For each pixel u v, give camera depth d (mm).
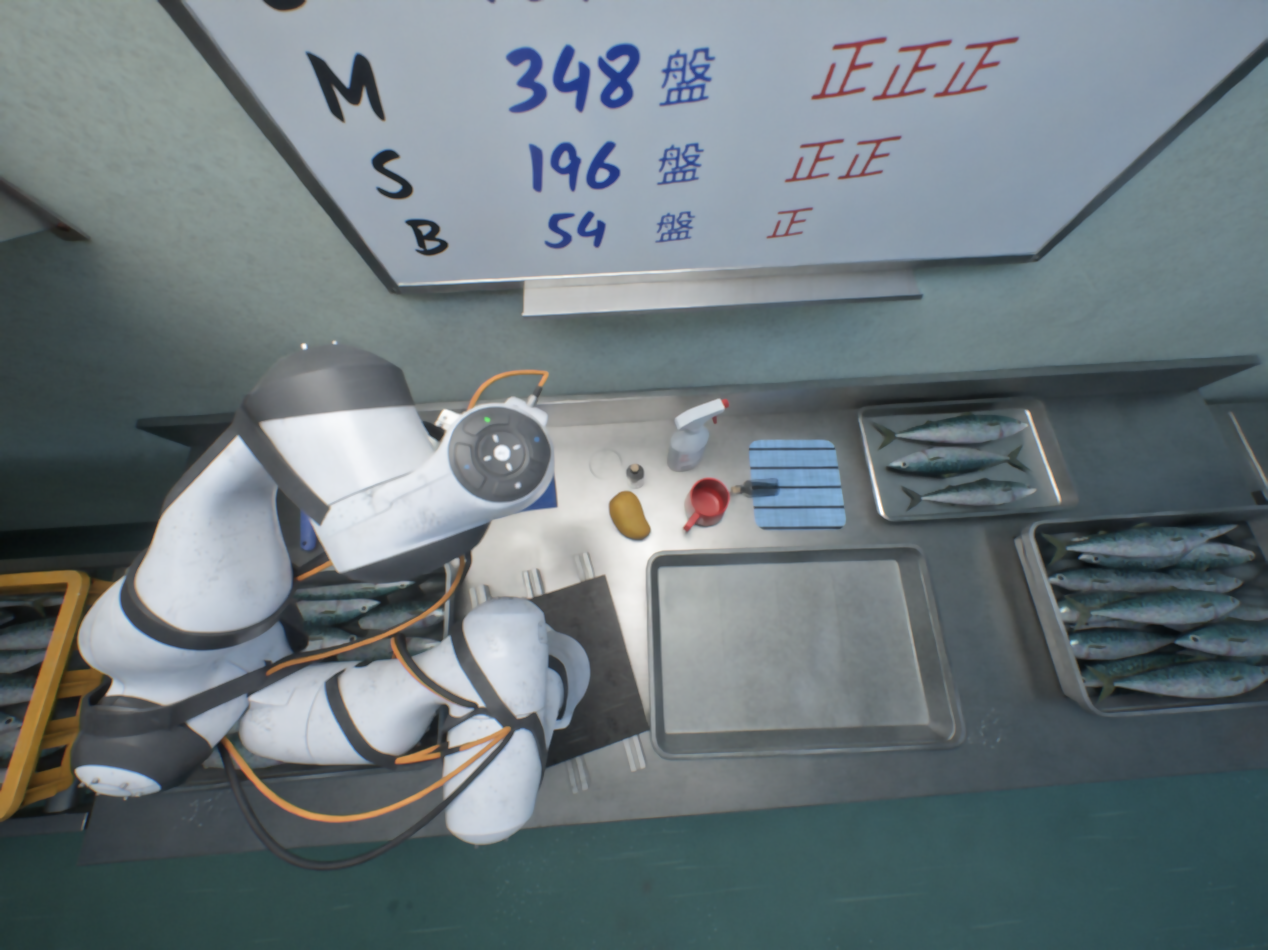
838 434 1059
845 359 901
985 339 864
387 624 903
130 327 672
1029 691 888
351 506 305
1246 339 932
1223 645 827
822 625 923
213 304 637
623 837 1510
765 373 934
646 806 824
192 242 537
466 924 1435
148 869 1474
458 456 299
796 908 1453
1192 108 443
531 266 585
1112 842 1514
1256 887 1478
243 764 491
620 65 378
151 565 369
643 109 412
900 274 630
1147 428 1069
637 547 972
